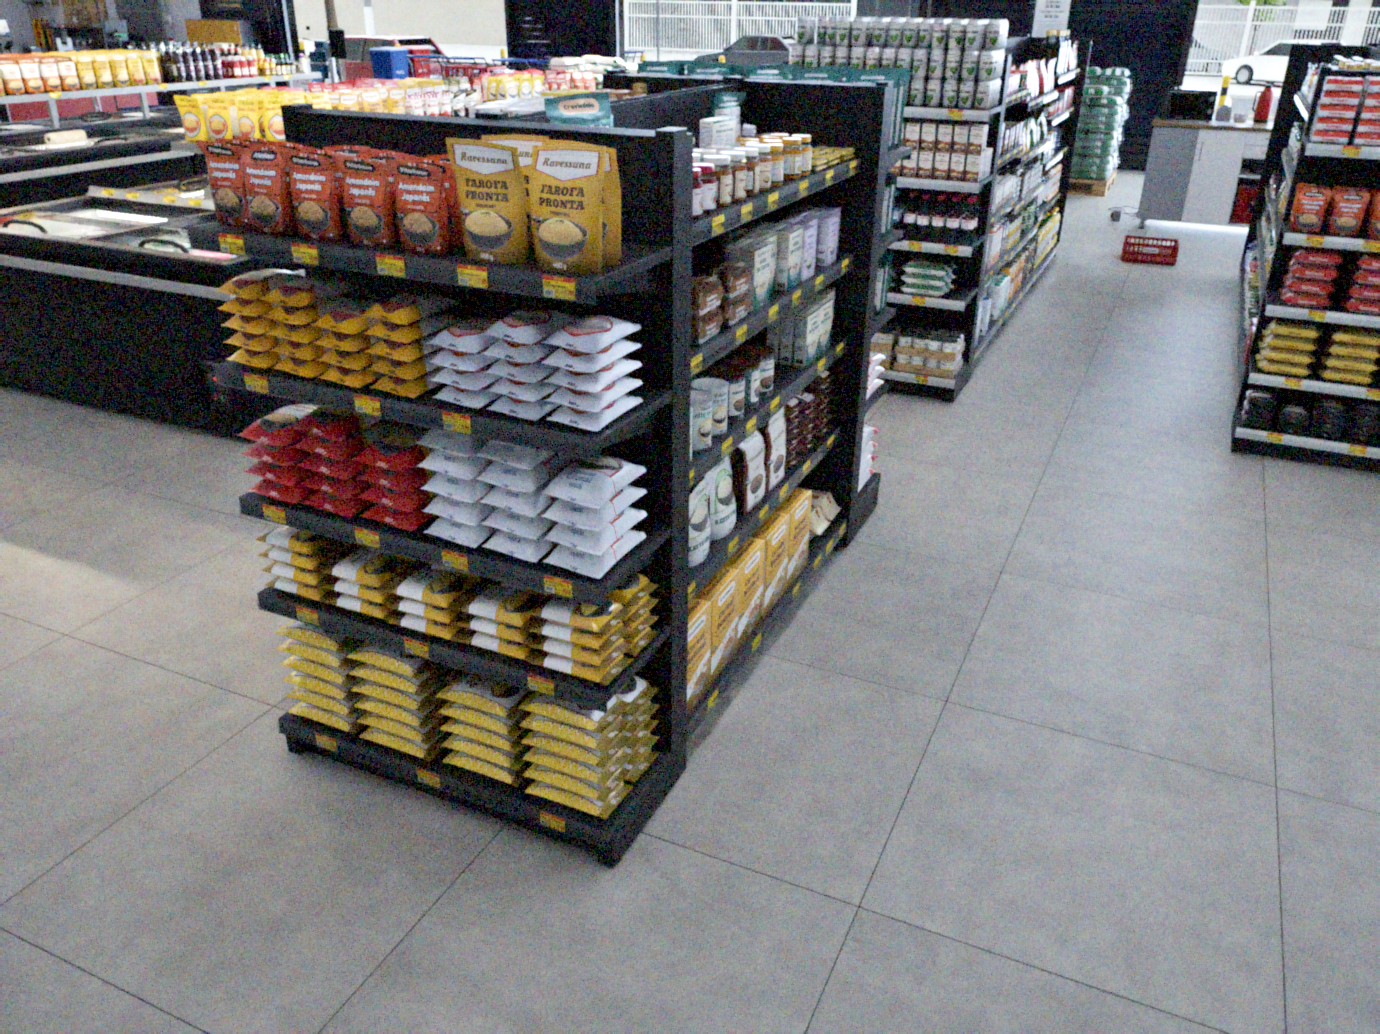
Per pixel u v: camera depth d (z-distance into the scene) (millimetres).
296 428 2365
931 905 2403
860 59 4928
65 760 2816
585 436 2019
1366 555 3950
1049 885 2461
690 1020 2126
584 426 2043
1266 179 7611
